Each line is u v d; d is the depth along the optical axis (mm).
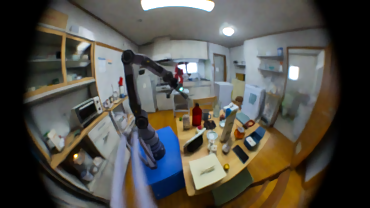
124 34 991
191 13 874
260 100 1023
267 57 716
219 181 178
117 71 1084
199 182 168
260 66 1007
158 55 1936
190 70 2793
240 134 397
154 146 413
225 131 397
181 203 270
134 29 1010
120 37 911
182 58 2202
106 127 454
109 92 853
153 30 1369
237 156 270
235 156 279
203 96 2531
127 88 302
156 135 475
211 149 349
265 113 891
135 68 2023
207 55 2273
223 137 412
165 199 305
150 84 2038
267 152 386
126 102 1481
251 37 1011
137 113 356
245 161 207
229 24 955
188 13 877
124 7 320
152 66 352
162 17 931
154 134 445
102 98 657
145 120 380
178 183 520
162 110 2476
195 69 2808
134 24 840
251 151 245
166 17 957
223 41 2074
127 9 388
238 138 399
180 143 479
